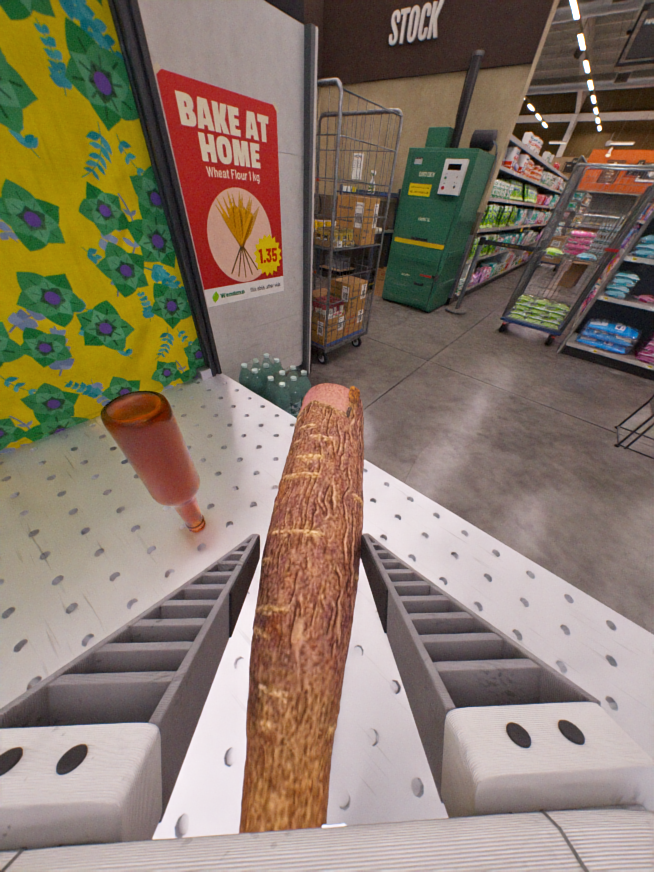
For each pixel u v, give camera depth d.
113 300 0.534
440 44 3.156
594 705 0.064
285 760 0.106
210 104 1.123
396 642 0.098
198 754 0.264
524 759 0.053
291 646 0.125
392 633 0.103
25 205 0.402
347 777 0.261
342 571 0.147
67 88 0.383
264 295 1.765
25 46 0.345
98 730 0.056
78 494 0.462
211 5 0.997
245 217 1.443
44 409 0.530
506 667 0.074
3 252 0.406
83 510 0.441
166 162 0.483
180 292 0.621
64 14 0.355
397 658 0.097
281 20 1.169
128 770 0.050
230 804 0.245
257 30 1.126
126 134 0.446
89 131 0.415
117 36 0.394
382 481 0.532
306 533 0.152
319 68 3.964
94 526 0.423
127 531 0.421
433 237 3.553
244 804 0.105
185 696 0.070
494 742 0.056
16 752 0.052
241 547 0.146
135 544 0.408
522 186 5.177
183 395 0.690
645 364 2.914
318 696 0.118
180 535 0.423
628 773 0.052
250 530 0.437
